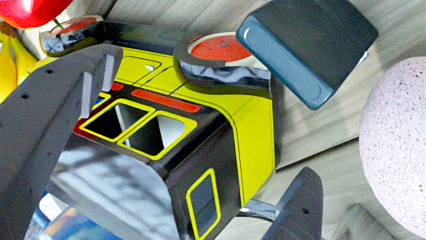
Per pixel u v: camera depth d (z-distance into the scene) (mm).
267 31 125
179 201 154
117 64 104
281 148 233
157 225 166
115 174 165
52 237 308
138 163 150
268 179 226
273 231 83
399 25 148
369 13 154
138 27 227
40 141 73
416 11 139
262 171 207
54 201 532
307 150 222
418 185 118
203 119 167
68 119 89
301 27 132
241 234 310
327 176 223
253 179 201
